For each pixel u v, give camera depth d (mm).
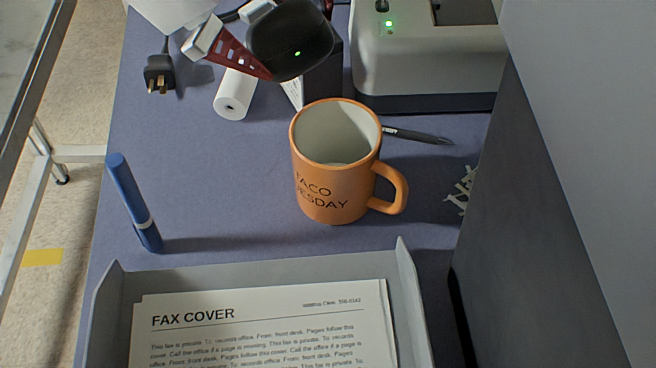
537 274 318
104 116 1874
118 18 2142
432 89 629
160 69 668
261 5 561
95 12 2162
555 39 253
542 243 307
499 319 393
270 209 596
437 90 630
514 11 295
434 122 659
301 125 551
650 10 192
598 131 223
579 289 268
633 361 211
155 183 615
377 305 529
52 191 1711
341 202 547
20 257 1460
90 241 1615
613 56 212
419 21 604
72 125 1854
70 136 1828
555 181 284
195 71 708
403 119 662
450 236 576
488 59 600
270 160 631
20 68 746
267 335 514
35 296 1524
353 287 539
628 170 205
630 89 203
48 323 1482
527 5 279
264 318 523
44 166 1589
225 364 500
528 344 342
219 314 526
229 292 539
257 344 510
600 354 254
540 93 272
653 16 191
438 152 635
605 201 222
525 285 338
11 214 1668
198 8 366
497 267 387
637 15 199
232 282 547
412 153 635
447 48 590
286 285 542
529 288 332
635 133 201
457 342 516
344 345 509
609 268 223
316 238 576
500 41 590
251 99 681
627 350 214
